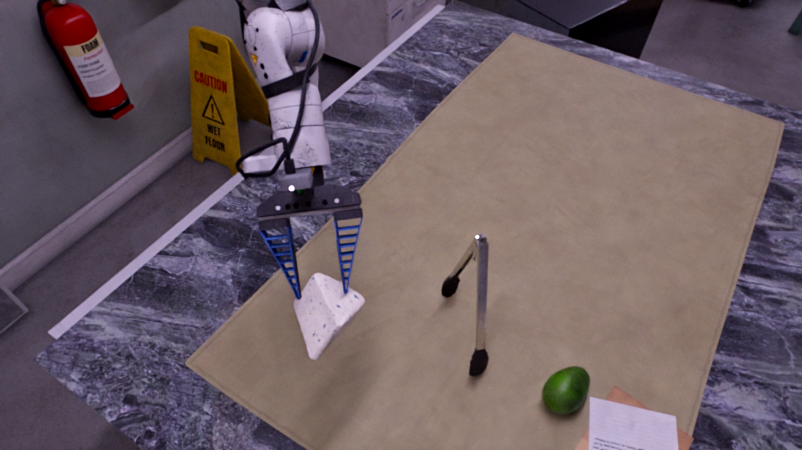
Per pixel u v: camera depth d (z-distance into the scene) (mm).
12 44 1748
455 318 1080
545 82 1581
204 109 2380
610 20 1888
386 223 1235
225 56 2174
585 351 1037
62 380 992
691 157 1384
